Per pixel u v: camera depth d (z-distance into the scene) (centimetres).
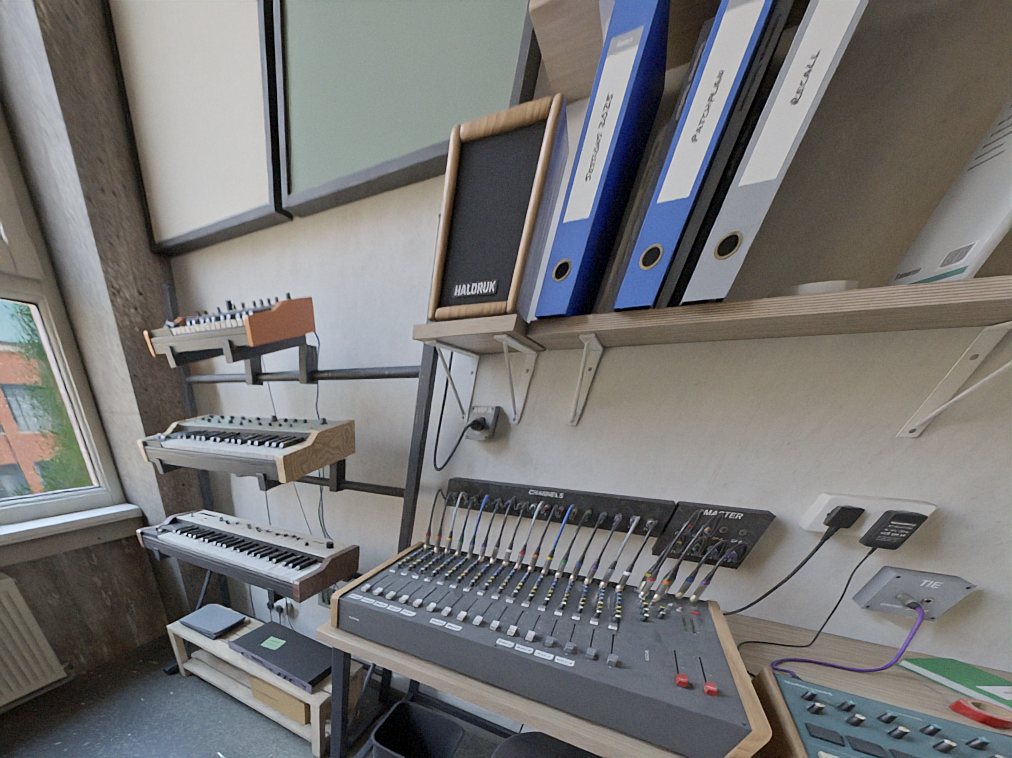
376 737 117.3
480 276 64.0
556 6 50.7
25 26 92.8
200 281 127.6
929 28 48.4
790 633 78.7
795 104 42.3
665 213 50.8
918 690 63.0
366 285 99.4
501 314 64.8
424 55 70.0
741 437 74.1
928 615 67.9
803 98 41.9
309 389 123.2
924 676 66.2
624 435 83.9
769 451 72.9
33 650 152.2
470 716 140.7
